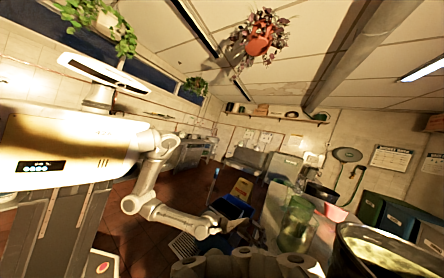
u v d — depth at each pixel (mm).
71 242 479
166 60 1954
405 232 1314
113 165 360
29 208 385
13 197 909
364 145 2175
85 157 310
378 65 1167
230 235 793
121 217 1107
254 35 818
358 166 2110
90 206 489
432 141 1780
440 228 1123
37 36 1017
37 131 253
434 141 1756
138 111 1866
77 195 454
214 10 962
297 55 1256
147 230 1034
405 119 1986
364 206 1934
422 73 1100
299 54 1236
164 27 1253
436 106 1657
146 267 783
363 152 2168
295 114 2845
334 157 2359
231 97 3266
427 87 1326
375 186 2031
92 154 318
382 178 2006
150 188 491
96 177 338
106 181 508
